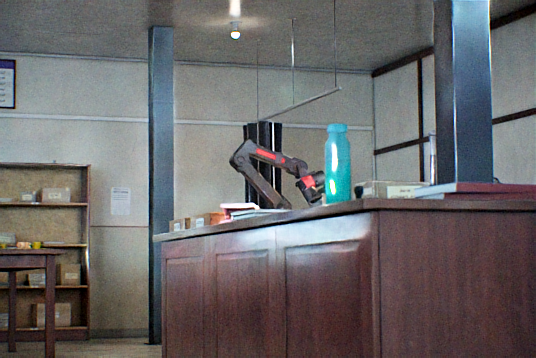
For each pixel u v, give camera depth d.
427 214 2.935
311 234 3.258
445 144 5.674
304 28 11.461
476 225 2.977
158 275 11.076
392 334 2.877
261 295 3.639
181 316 4.507
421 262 2.919
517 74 10.805
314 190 4.816
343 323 3.032
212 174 13.059
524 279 3.007
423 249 2.923
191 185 12.971
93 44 12.116
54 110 12.559
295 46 12.320
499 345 2.968
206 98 13.113
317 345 3.197
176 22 11.145
